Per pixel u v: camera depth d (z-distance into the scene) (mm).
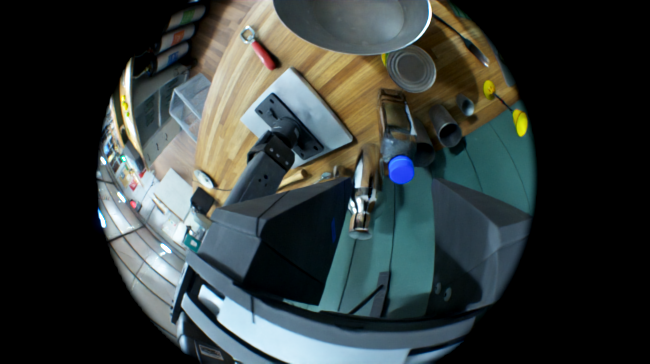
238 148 556
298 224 59
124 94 444
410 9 117
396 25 185
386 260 305
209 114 469
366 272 321
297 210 59
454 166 289
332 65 294
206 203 930
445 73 218
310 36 163
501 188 157
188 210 3396
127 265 1301
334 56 278
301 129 399
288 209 54
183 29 640
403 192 384
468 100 220
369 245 368
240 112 439
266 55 286
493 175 185
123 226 2269
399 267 270
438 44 178
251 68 330
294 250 57
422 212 306
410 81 191
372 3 162
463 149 283
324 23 223
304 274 64
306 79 331
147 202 4442
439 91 253
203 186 912
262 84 361
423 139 265
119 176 3287
